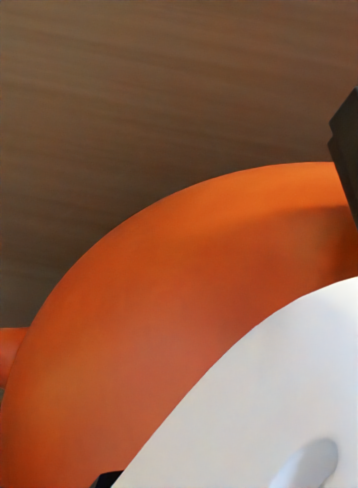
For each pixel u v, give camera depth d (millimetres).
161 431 78
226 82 168
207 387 75
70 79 169
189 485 67
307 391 62
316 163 154
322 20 161
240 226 140
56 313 150
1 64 168
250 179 150
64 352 144
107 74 168
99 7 162
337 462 58
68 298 150
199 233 142
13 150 177
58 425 141
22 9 163
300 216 140
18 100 172
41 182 180
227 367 74
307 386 62
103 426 136
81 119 173
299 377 63
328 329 64
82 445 137
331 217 139
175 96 170
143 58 166
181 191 156
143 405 133
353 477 52
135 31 164
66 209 182
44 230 185
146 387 133
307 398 61
